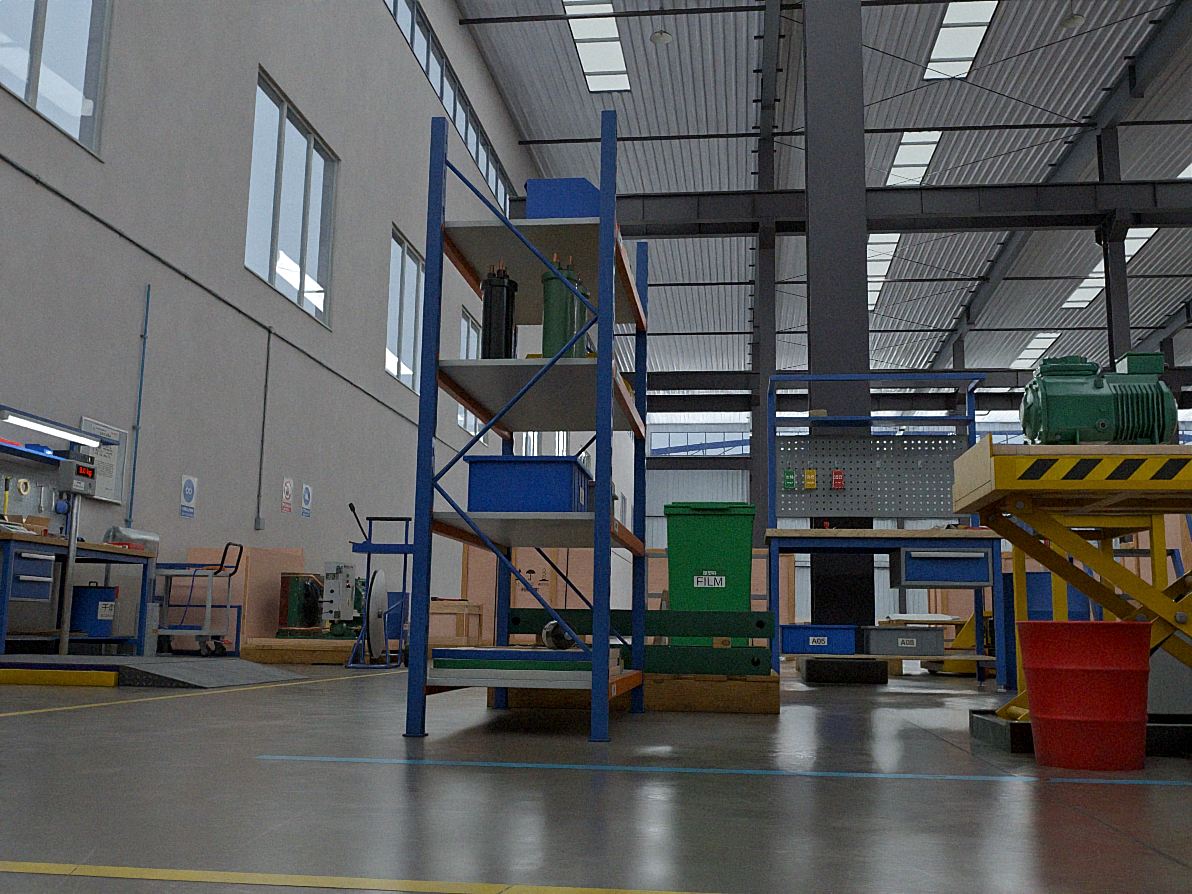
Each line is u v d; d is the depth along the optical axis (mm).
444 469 3000
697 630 4013
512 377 3199
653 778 2132
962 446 6538
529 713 3762
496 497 3042
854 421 6476
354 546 8114
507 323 3197
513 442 4078
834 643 6092
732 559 6071
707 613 4019
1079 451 2825
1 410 7604
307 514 14090
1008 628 6053
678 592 6082
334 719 3377
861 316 6971
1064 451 2830
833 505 6568
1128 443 3021
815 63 7265
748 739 2954
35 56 8729
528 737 2914
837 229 7075
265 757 2359
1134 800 1924
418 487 2987
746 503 6128
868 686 6175
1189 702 3375
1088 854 1435
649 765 2341
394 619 10838
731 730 3223
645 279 4108
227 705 3884
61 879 1201
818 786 2053
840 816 1715
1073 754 2380
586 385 3287
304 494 13996
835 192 7115
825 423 6552
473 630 10655
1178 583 3062
